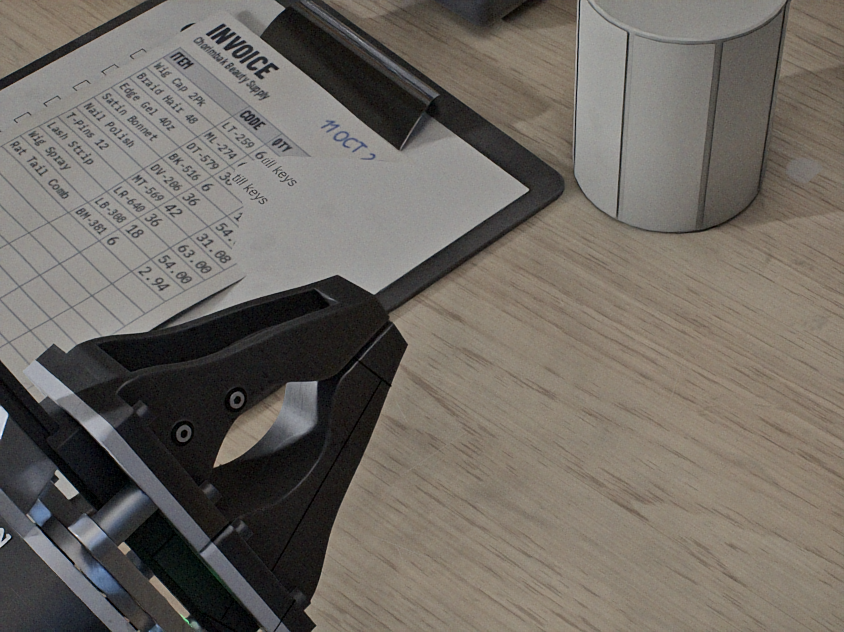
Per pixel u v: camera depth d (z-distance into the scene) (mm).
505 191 697
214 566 396
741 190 677
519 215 689
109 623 378
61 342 645
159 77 749
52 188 705
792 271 668
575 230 687
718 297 660
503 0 757
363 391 422
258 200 698
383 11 785
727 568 578
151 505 381
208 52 758
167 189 703
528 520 594
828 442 612
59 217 694
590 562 581
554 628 564
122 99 741
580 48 651
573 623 565
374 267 671
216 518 392
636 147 653
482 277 671
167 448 389
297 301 422
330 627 568
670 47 611
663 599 570
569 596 572
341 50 742
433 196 696
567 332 651
